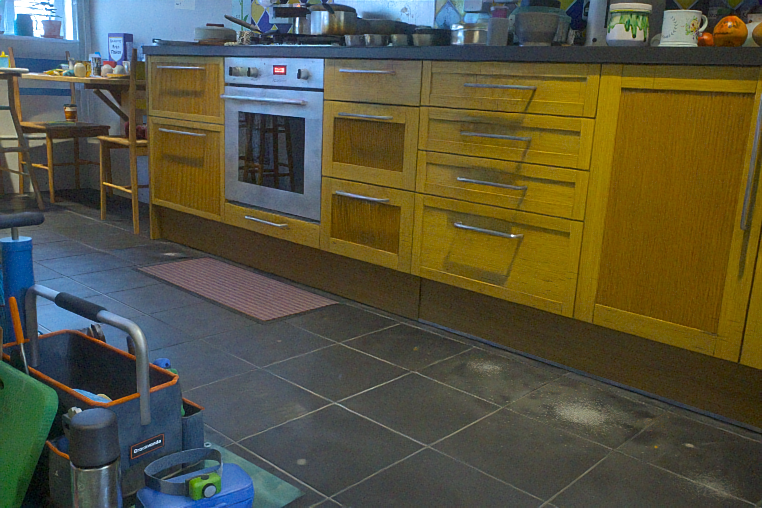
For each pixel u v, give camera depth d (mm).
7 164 4561
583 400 1915
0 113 4576
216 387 1885
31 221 1559
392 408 1813
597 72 1869
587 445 1671
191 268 3008
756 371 1764
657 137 1792
